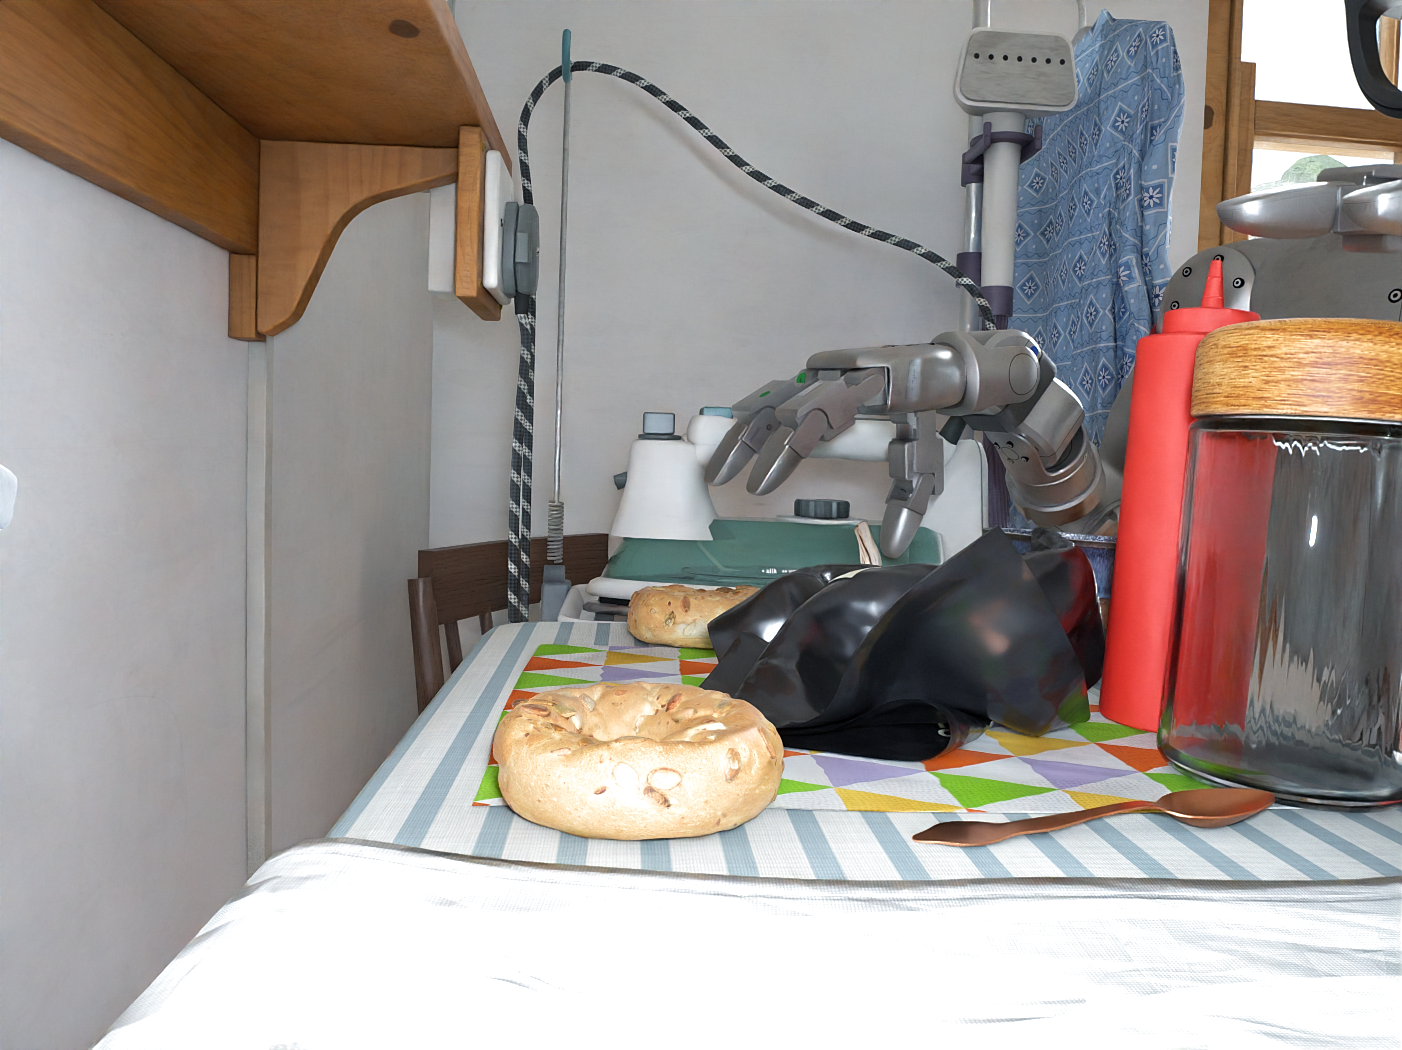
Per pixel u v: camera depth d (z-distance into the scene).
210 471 0.674
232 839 0.728
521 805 0.296
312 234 0.691
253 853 0.754
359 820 0.301
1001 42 1.079
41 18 0.425
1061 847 0.297
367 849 0.260
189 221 0.592
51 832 0.490
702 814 0.287
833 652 0.424
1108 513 0.784
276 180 0.687
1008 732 0.420
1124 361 1.074
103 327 0.528
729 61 1.425
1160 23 1.014
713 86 1.426
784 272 1.451
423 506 1.394
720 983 0.208
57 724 0.494
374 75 0.562
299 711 0.877
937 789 0.344
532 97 0.810
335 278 0.945
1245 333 0.337
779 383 0.666
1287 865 0.287
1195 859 0.290
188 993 0.192
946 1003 0.203
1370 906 0.250
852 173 1.448
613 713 0.338
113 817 0.552
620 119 1.421
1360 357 0.314
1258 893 0.257
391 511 1.204
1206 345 0.355
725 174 1.436
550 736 0.302
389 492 1.191
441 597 1.088
